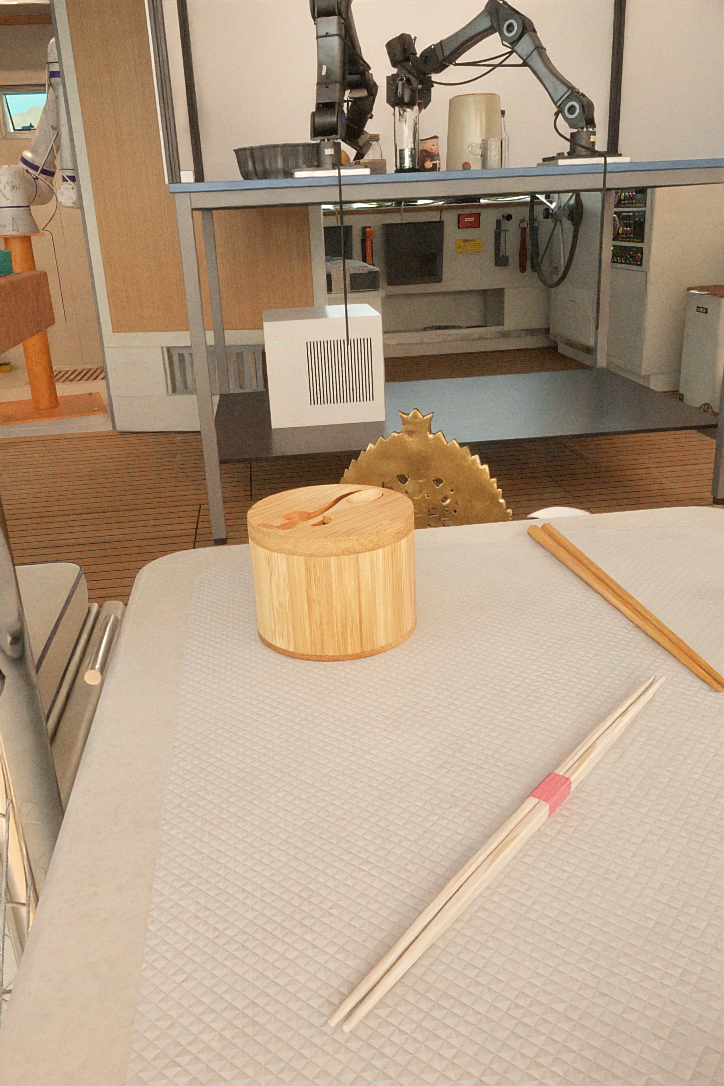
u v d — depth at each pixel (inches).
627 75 117.16
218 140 117.43
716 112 95.57
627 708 15.51
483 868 11.77
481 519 35.34
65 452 136.15
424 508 35.90
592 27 117.45
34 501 112.64
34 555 94.13
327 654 17.84
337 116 83.74
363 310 107.19
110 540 97.45
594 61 118.92
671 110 105.73
